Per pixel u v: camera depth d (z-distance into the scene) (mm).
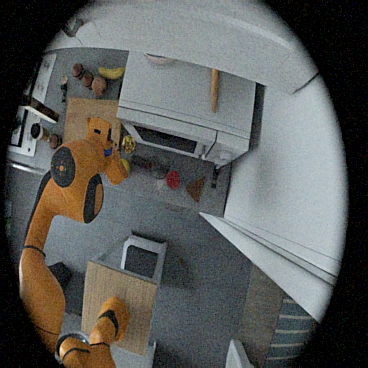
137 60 497
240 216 570
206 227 1674
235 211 627
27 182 1723
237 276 1671
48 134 754
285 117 362
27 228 330
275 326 1665
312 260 228
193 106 494
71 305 1723
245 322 1674
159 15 244
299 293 242
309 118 274
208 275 1679
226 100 492
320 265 209
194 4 220
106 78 753
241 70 319
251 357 1676
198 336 1688
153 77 496
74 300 1721
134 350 878
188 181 766
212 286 1679
